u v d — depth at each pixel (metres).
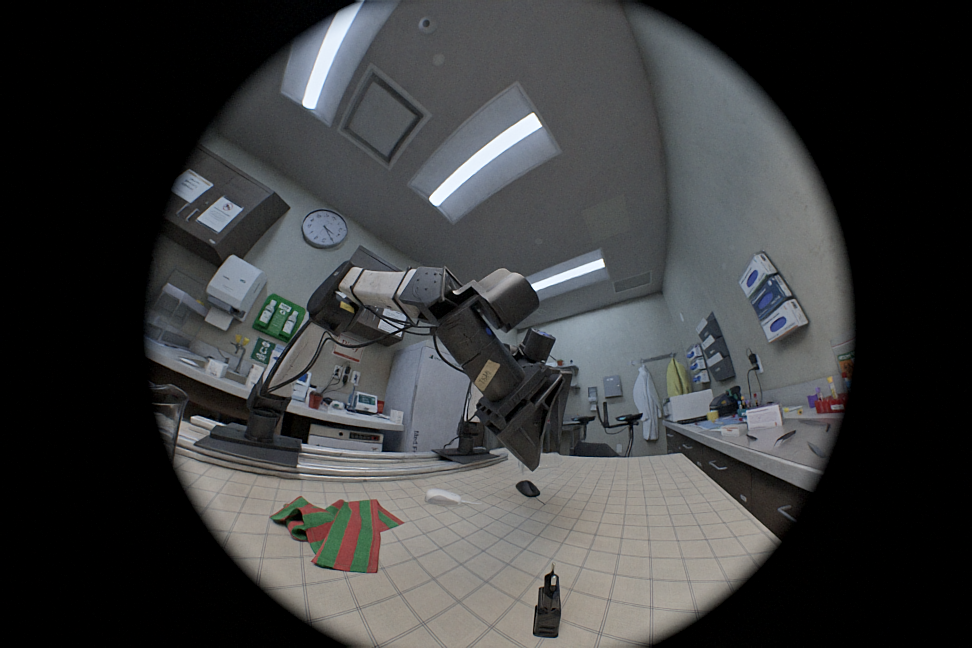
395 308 0.249
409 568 0.093
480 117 0.819
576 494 0.323
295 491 0.134
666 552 0.081
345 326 0.291
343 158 0.918
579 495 0.315
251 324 0.681
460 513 0.243
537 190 1.336
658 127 0.618
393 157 1.027
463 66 0.482
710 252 0.804
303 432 0.841
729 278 0.672
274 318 0.832
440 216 1.616
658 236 1.495
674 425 0.832
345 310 0.282
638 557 0.092
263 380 0.187
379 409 1.219
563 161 1.071
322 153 0.808
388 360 1.648
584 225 1.596
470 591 0.077
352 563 0.070
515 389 0.185
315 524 0.087
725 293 0.754
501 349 0.196
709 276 0.911
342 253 1.411
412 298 0.206
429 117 0.782
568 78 0.513
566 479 0.429
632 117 0.631
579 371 2.726
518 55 0.418
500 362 0.187
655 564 0.071
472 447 0.609
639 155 0.864
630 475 0.374
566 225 1.630
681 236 1.150
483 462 0.571
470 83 0.590
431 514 0.223
